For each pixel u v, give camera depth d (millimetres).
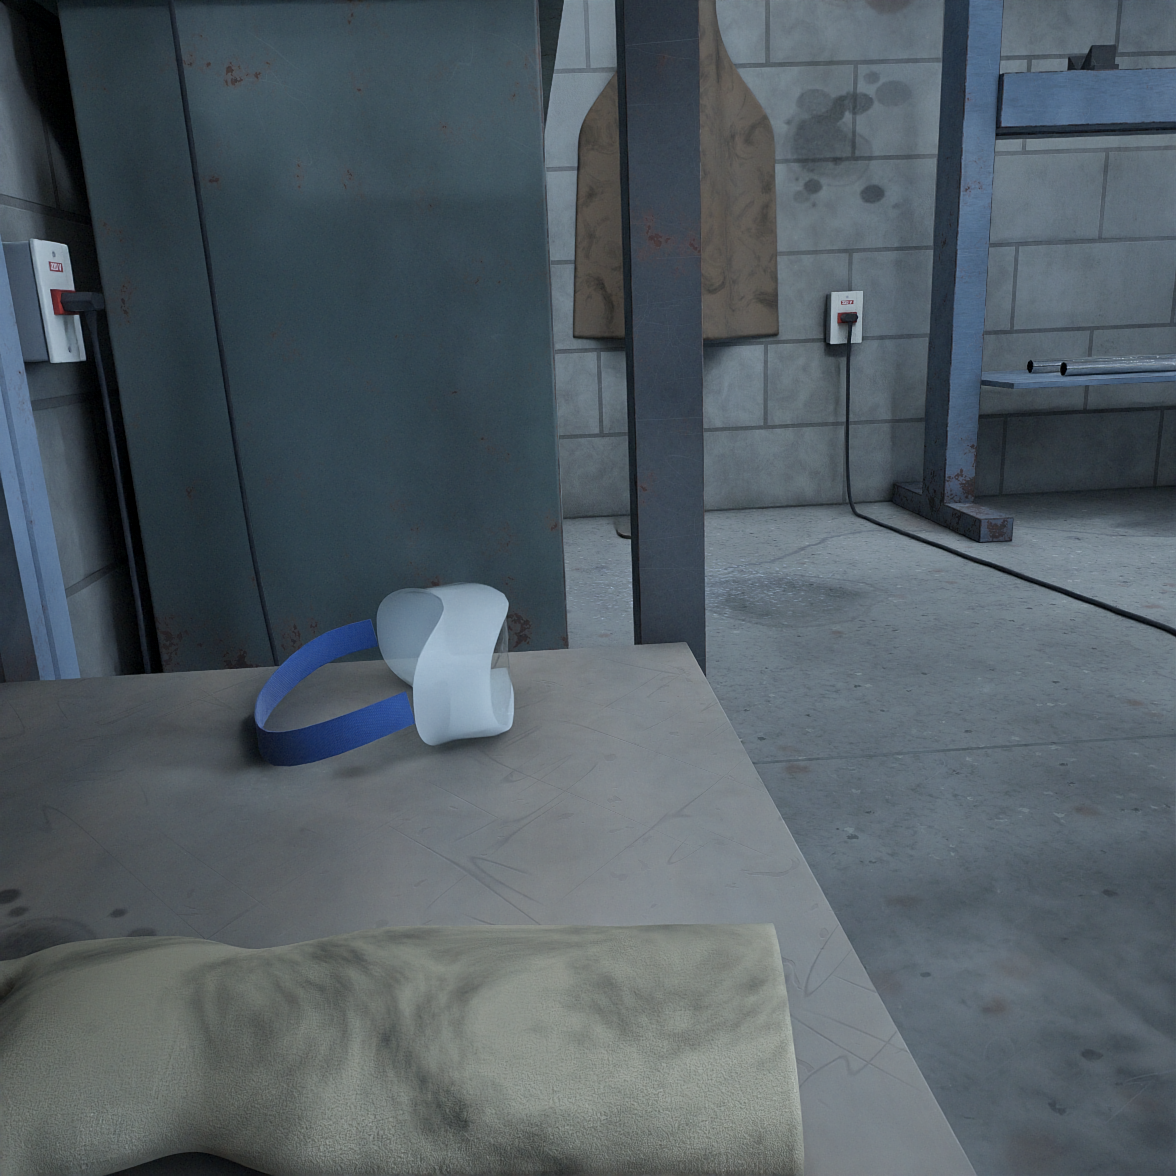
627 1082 269
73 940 409
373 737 542
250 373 1068
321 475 1100
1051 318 2402
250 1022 295
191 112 1001
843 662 1353
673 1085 267
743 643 1451
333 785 541
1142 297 2403
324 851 472
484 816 499
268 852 473
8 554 747
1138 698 1187
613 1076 270
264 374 1069
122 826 505
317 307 1055
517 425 1100
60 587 1001
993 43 1941
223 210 1026
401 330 1067
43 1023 307
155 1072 289
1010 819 918
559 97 2209
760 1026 275
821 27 2207
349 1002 298
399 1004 295
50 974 336
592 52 2190
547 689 671
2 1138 279
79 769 576
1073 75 1953
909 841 888
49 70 1104
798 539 2115
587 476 2427
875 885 822
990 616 1528
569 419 2390
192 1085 285
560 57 2189
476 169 1031
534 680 689
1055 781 988
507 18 997
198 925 416
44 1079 289
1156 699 1181
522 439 1104
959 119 1989
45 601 971
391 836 483
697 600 751
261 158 1015
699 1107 264
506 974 302
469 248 1050
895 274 2352
